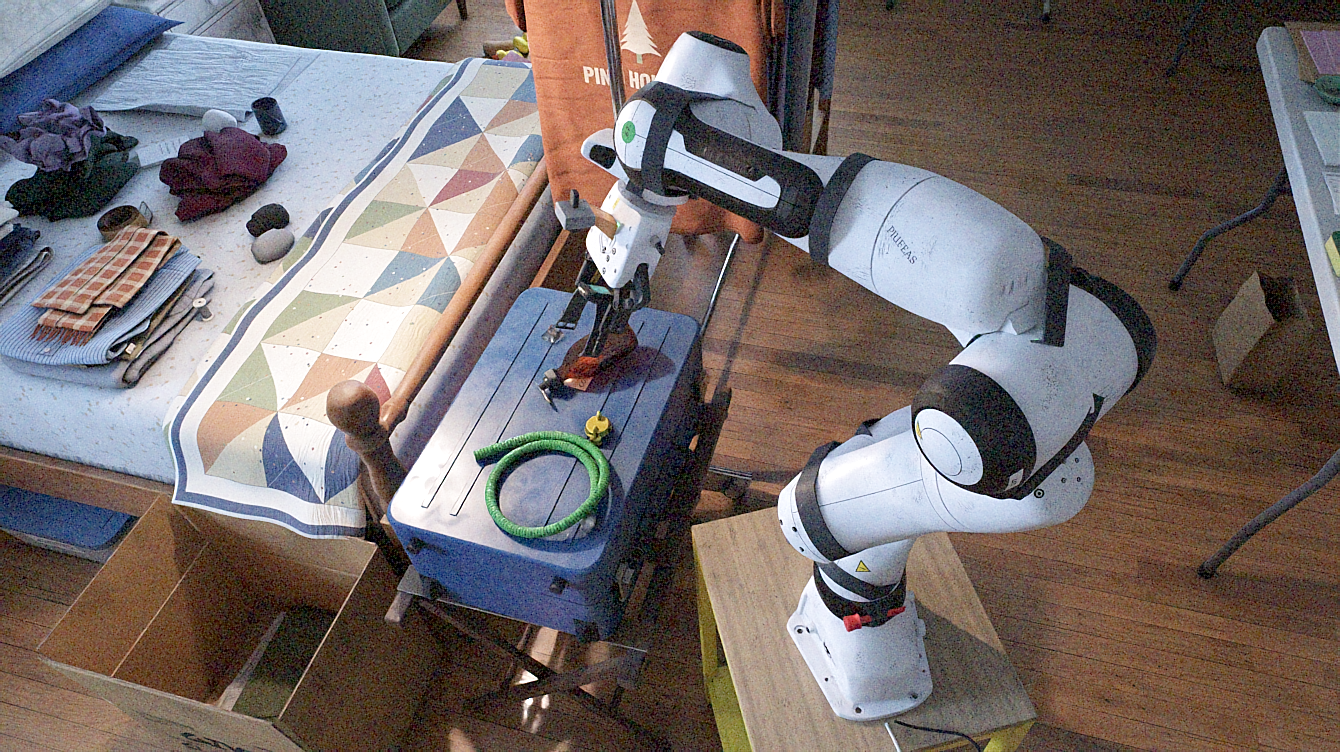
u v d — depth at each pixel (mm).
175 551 1769
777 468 2270
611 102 1588
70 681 1981
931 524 866
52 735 1904
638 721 1864
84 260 1861
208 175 2048
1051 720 1826
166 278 1813
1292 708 1821
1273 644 1910
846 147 3164
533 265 2082
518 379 1529
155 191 2162
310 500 1628
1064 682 1876
